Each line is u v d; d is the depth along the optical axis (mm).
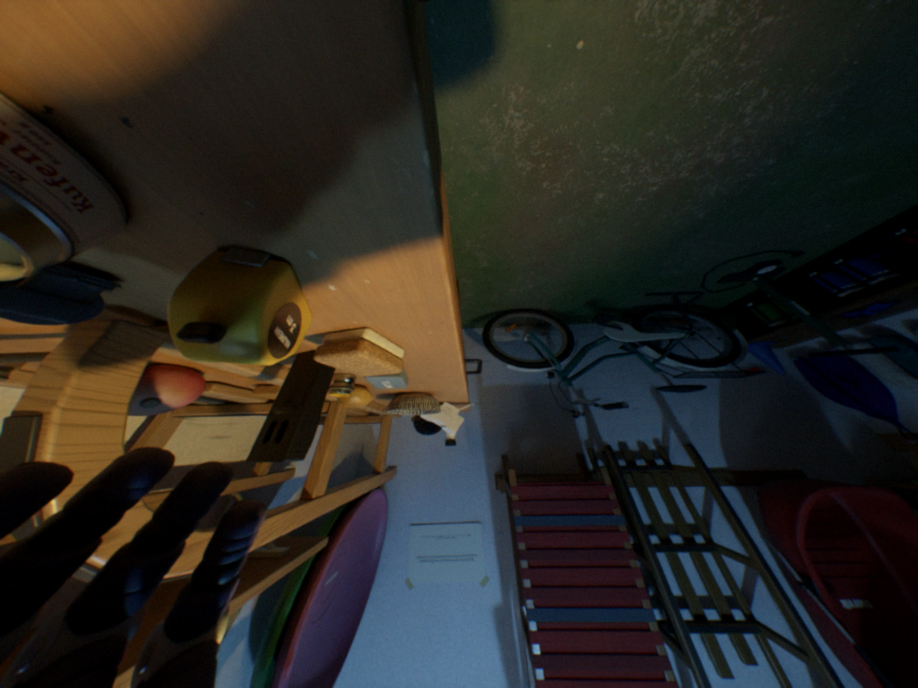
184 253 115
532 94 553
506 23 457
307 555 512
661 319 1644
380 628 847
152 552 67
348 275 133
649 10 447
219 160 78
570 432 1231
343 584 820
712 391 1330
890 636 729
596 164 698
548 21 456
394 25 54
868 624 743
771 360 1321
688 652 650
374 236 108
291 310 133
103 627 59
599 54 497
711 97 564
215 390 338
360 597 854
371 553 953
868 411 1122
